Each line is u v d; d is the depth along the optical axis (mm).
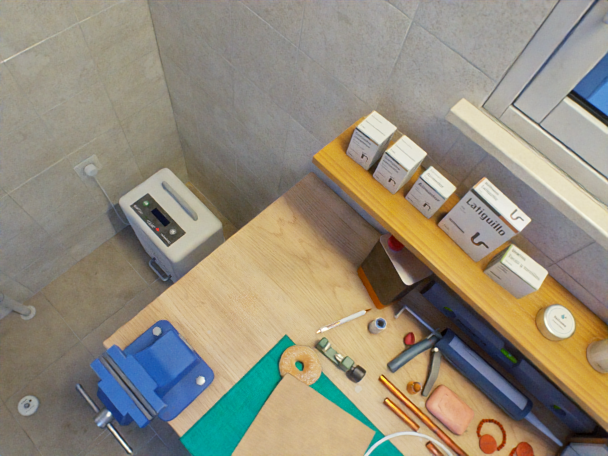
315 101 897
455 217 687
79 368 1637
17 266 1530
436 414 865
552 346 670
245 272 962
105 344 863
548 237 675
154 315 899
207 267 956
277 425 834
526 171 584
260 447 816
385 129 706
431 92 662
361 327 942
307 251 1000
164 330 875
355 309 957
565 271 695
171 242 1376
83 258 1815
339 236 1026
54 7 977
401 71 679
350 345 923
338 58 764
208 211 1442
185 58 1214
